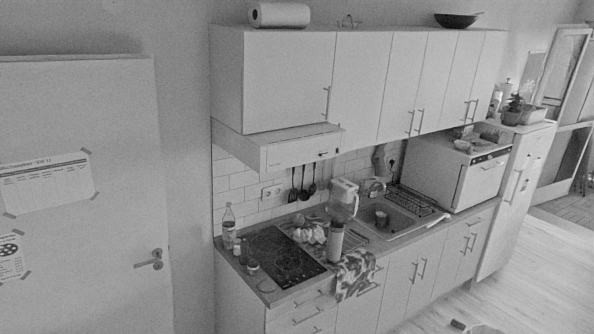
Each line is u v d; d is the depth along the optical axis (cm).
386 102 226.1
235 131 181.3
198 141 201.5
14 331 167.2
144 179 176.3
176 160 198.1
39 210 155.6
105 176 165.7
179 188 204.9
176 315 234.6
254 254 219.2
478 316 314.9
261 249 223.8
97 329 190.1
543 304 333.0
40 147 147.8
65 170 155.6
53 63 140.7
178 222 212.0
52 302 172.2
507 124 298.6
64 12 149.3
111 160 164.8
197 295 238.7
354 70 202.2
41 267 164.0
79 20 153.0
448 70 250.3
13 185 147.1
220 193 220.3
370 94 215.8
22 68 136.1
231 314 228.8
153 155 174.7
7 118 138.7
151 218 185.4
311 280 203.1
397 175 316.8
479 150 268.1
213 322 255.0
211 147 206.6
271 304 186.7
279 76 176.3
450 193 273.9
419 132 248.8
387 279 250.5
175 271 222.6
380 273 242.6
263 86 173.2
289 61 176.6
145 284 196.8
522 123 303.2
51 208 157.9
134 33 165.9
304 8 179.5
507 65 357.4
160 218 188.2
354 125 217.2
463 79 264.0
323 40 183.5
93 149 159.0
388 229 282.9
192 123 195.9
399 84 227.1
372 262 224.1
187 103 190.6
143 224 184.1
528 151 303.3
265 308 191.2
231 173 219.8
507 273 368.0
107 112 157.1
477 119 294.3
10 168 144.6
